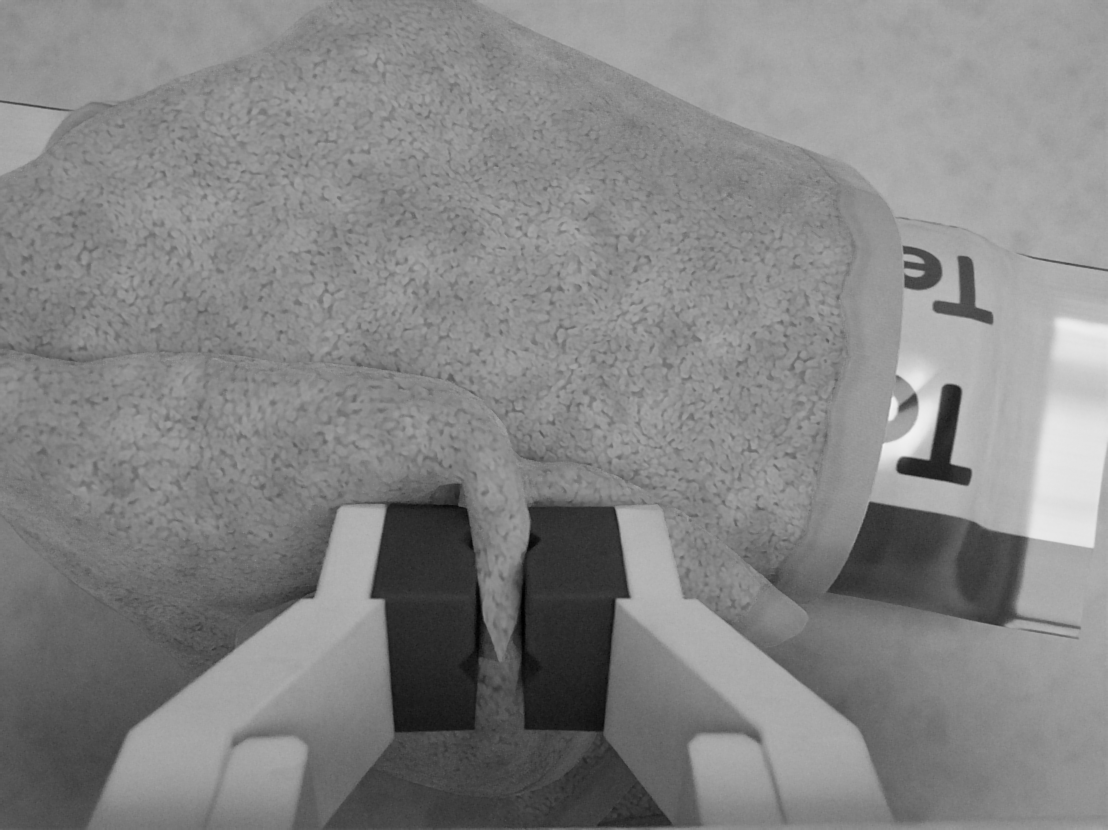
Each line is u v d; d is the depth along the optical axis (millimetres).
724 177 124
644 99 137
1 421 98
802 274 117
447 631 89
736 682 78
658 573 91
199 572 109
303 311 114
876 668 173
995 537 143
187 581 112
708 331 115
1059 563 145
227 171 114
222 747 69
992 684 172
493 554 94
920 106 176
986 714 171
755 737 74
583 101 131
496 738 106
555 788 154
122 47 185
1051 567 145
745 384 115
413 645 90
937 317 117
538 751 119
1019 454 146
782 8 178
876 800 68
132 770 67
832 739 72
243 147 114
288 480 100
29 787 181
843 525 116
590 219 119
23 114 159
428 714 95
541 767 123
